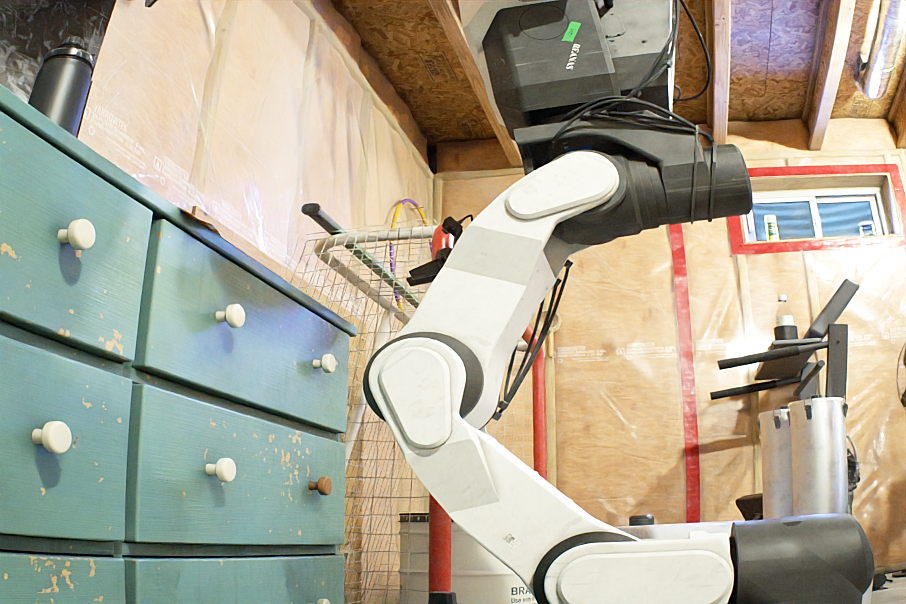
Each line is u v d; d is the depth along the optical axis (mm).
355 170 3446
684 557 921
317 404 1488
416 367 1064
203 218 2192
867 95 3615
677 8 1155
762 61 3744
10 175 772
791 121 4279
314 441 1459
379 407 1069
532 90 1167
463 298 1134
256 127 2581
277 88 2729
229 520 1142
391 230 1968
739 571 923
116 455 912
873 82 3478
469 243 1139
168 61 2062
